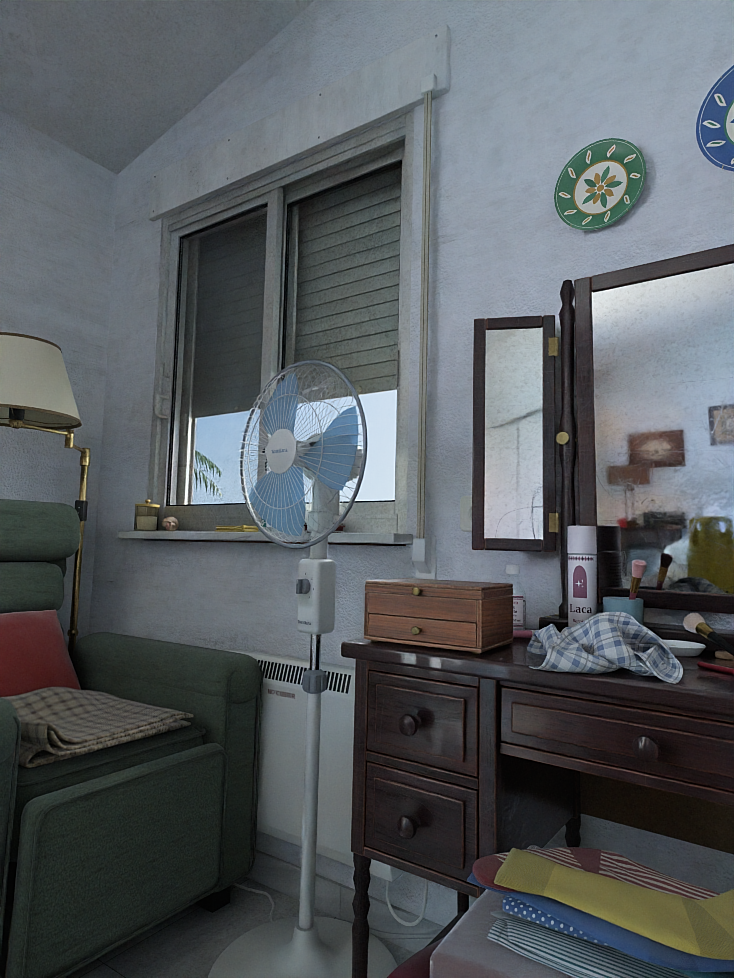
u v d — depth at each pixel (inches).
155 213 90.99
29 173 87.99
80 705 61.93
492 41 62.84
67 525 79.08
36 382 69.56
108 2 74.11
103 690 73.53
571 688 35.00
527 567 55.80
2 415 77.89
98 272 95.73
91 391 94.02
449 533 60.47
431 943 49.84
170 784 55.10
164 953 57.43
